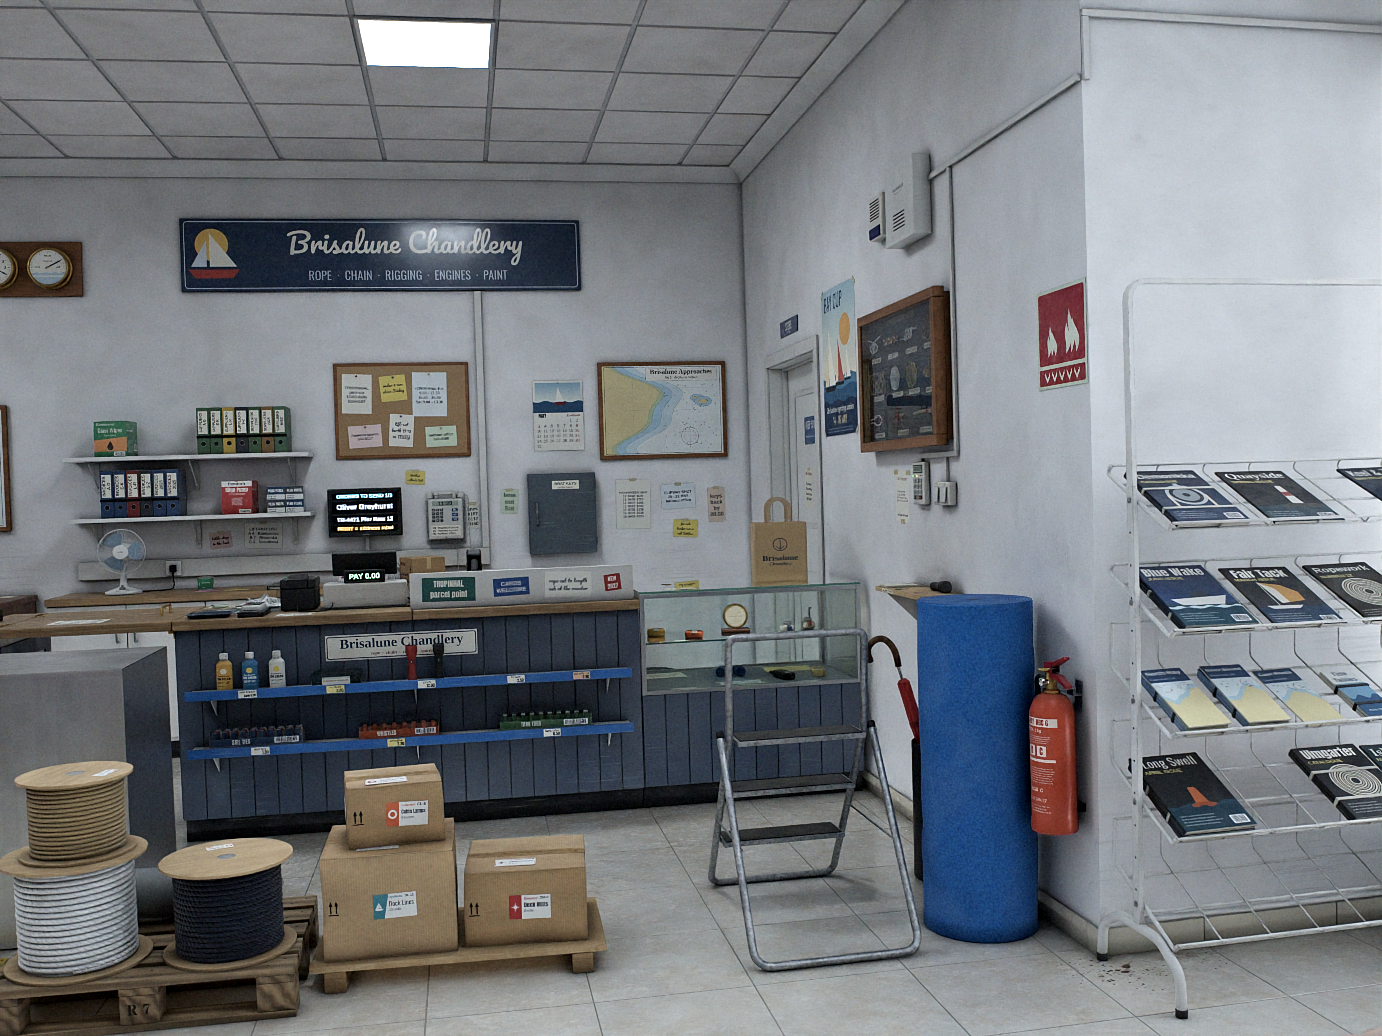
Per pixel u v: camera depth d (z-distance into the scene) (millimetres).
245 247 6954
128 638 6478
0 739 3751
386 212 7112
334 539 7098
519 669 5119
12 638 4722
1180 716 3125
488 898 3498
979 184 4113
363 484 7121
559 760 5158
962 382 4316
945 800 3647
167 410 6916
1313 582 3584
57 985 3131
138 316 6877
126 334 6867
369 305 7106
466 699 5084
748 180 7310
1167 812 3171
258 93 5770
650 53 5418
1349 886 3629
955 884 3636
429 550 7168
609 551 7390
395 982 3454
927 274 4598
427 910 3451
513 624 5111
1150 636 3491
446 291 7184
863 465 5412
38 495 6800
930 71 4492
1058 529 3655
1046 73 3619
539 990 3372
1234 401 3524
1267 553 3554
